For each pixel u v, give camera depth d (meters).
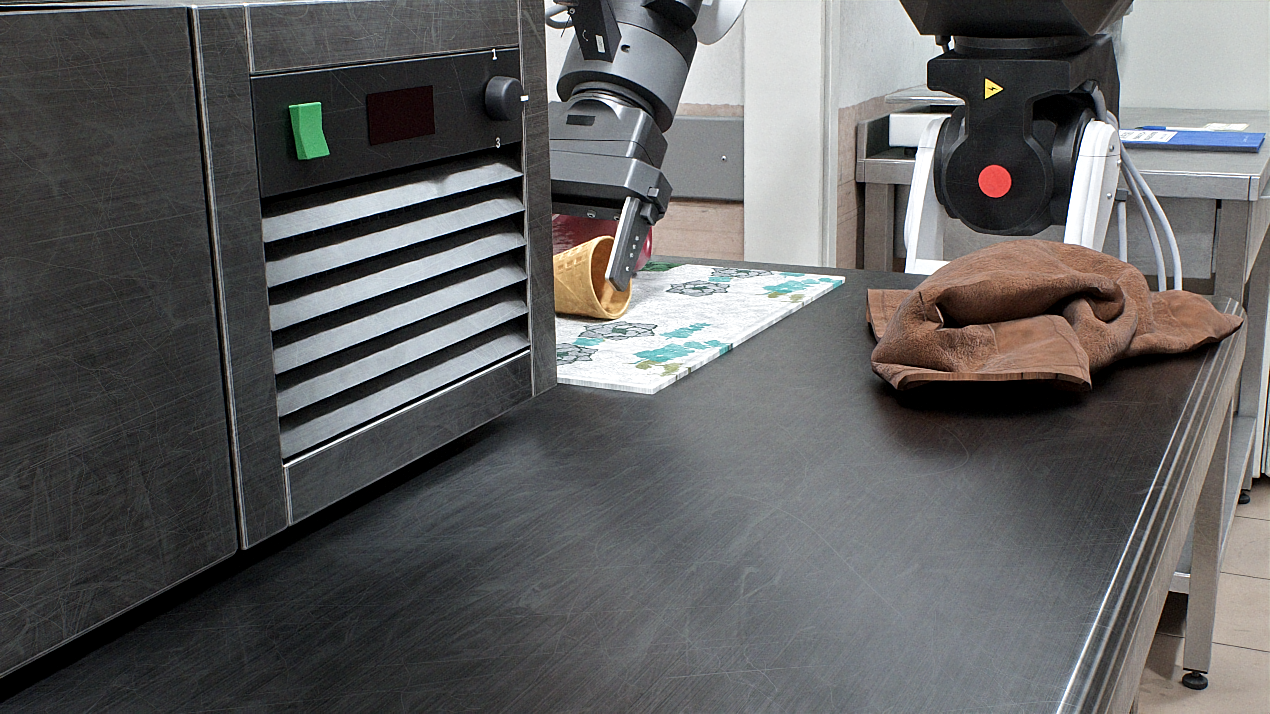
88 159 0.495
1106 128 1.347
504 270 0.759
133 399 0.525
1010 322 0.862
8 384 0.474
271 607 0.565
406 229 0.676
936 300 0.835
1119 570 0.588
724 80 2.438
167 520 0.546
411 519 0.653
